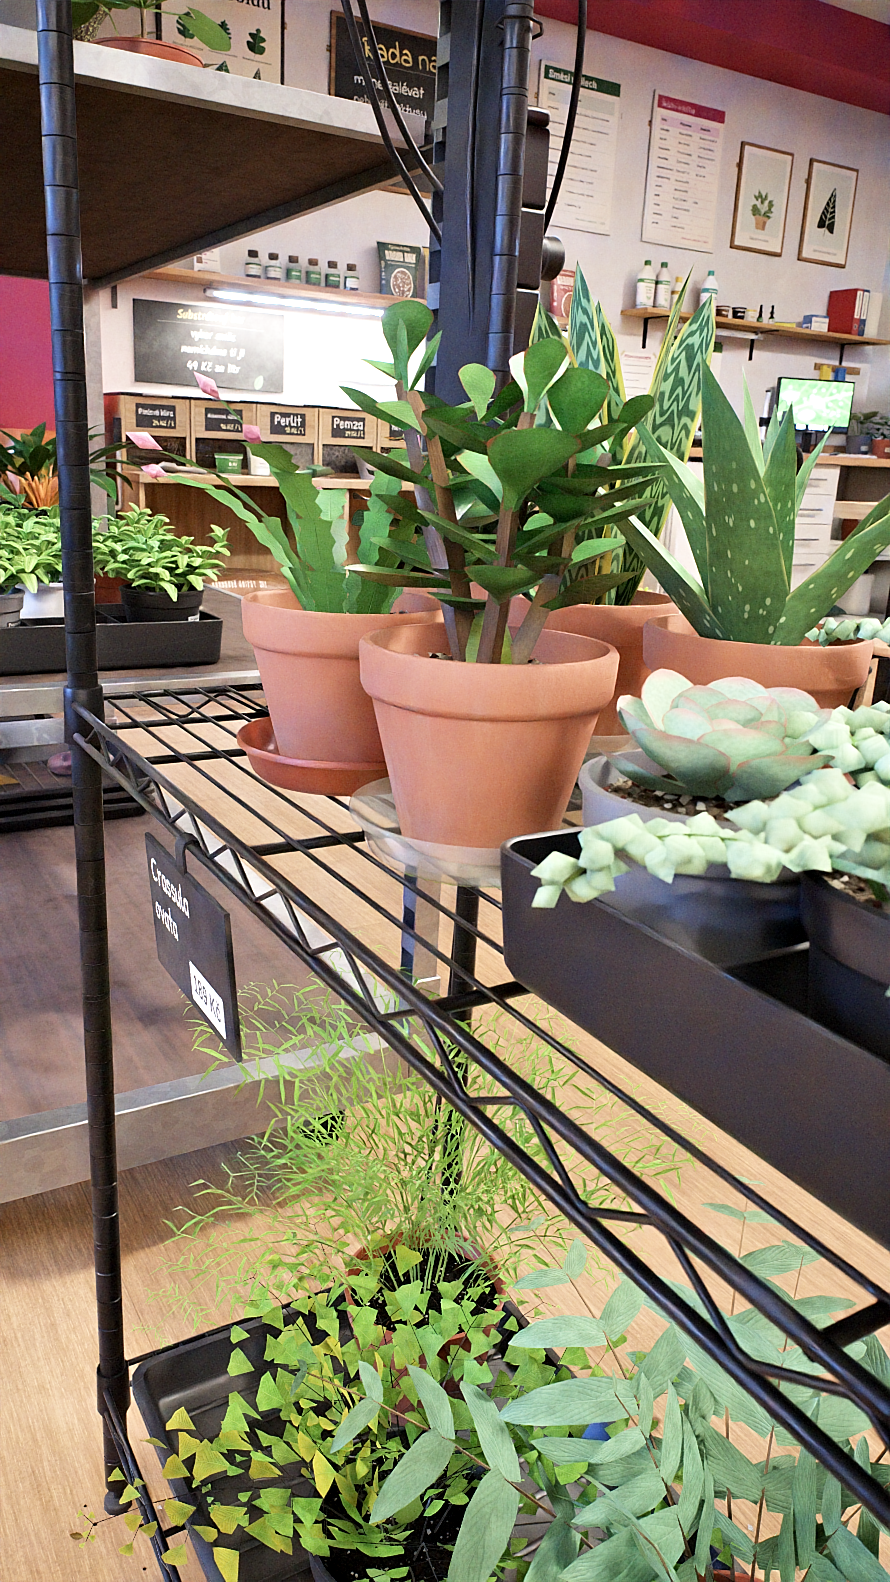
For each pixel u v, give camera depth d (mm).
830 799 226
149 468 581
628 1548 543
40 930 1473
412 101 4597
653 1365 633
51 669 1037
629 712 320
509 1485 575
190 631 1091
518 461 362
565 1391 613
